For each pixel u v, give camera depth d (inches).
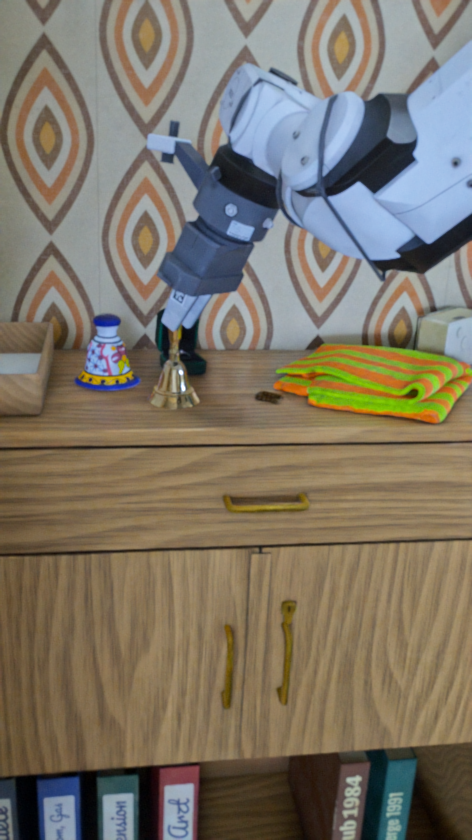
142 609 38.04
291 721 41.76
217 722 41.08
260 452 36.04
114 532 36.39
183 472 35.83
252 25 41.97
